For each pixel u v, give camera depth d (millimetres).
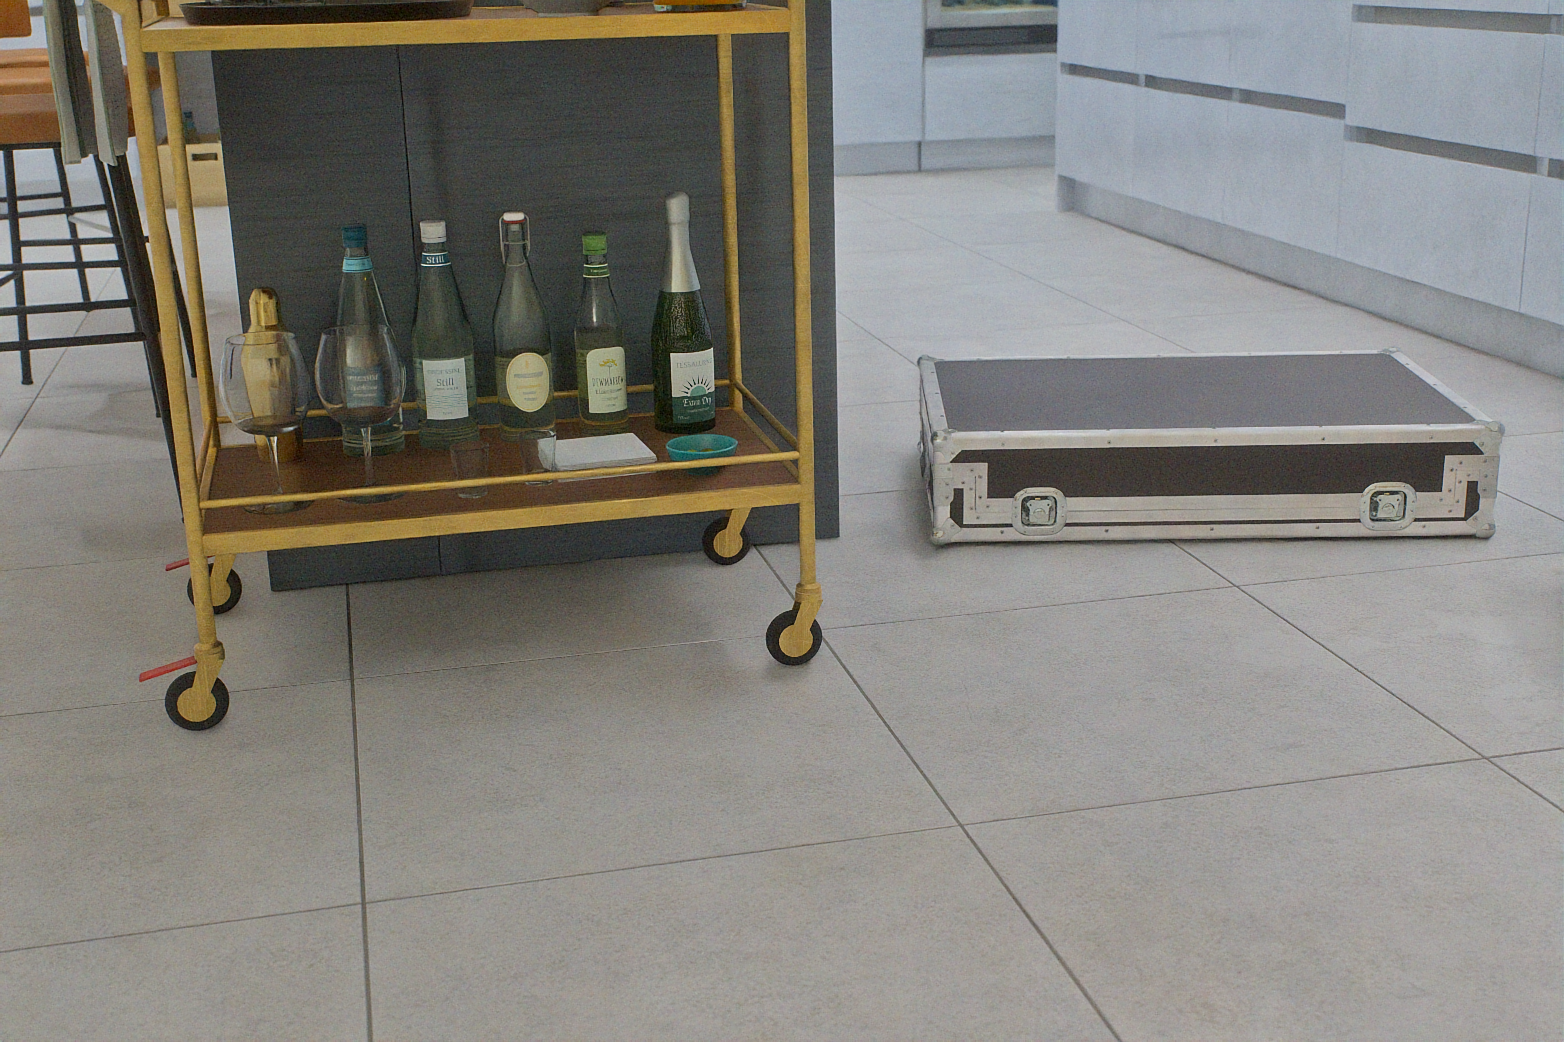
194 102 7180
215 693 2228
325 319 2627
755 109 2683
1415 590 2615
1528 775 2044
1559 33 3650
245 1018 1638
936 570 2743
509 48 2582
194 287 2498
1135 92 5519
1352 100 4360
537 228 2659
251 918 1808
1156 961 1692
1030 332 4358
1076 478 2809
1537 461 3222
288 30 2045
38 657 2488
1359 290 4518
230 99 2518
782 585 2699
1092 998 1636
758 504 2323
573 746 2172
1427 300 4240
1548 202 3693
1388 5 4180
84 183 6675
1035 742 2153
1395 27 4161
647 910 1801
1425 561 2733
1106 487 2812
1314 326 4345
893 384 3886
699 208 2704
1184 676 2333
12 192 3910
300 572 2719
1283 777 2051
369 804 2038
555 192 2651
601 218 2676
